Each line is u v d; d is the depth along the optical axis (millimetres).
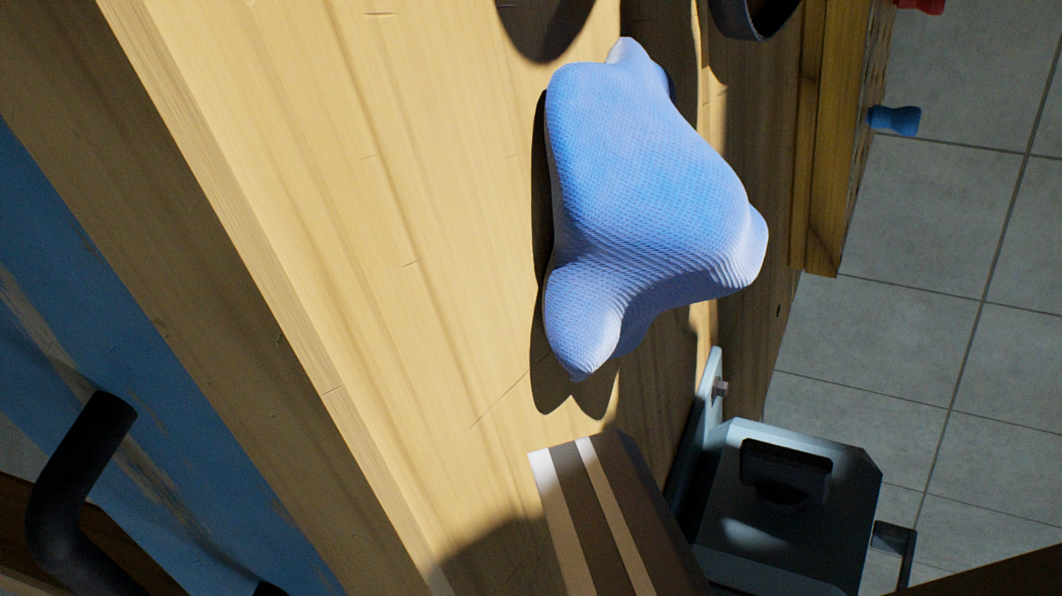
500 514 256
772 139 540
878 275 1049
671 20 311
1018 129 851
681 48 329
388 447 190
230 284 150
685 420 467
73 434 257
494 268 220
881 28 629
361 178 162
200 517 323
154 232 147
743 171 478
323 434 182
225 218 137
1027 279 976
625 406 355
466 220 202
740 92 434
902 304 1069
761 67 468
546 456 150
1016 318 1022
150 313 170
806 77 577
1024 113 837
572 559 125
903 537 499
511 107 211
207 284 153
